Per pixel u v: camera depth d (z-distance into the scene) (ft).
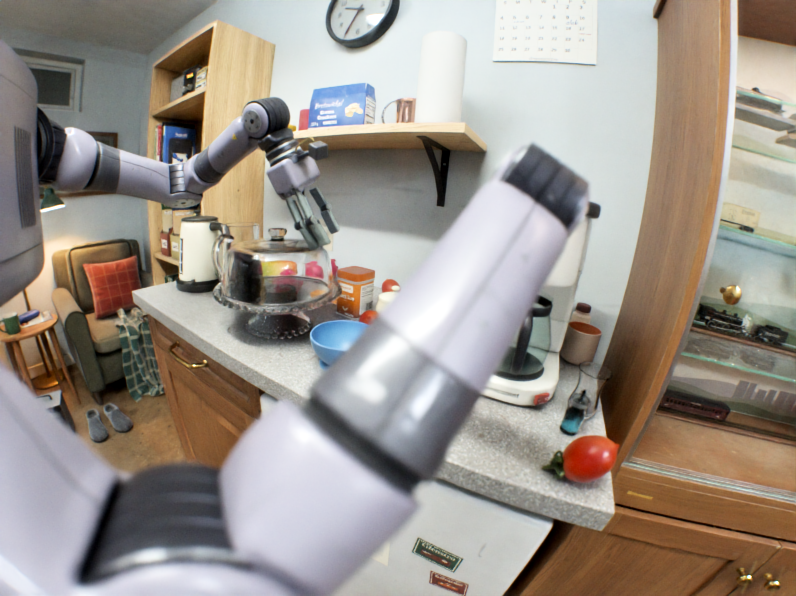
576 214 0.620
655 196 1.821
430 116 2.086
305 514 0.282
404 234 3.213
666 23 1.421
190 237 2.649
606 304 2.429
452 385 0.402
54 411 3.284
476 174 2.723
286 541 0.264
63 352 5.204
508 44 2.241
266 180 3.992
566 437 1.318
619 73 1.905
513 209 0.544
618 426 1.667
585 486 1.023
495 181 0.646
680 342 1.267
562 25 1.977
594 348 1.960
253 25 3.524
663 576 1.408
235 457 0.367
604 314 2.454
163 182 1.749
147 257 6.713
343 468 0.315
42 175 0.881
